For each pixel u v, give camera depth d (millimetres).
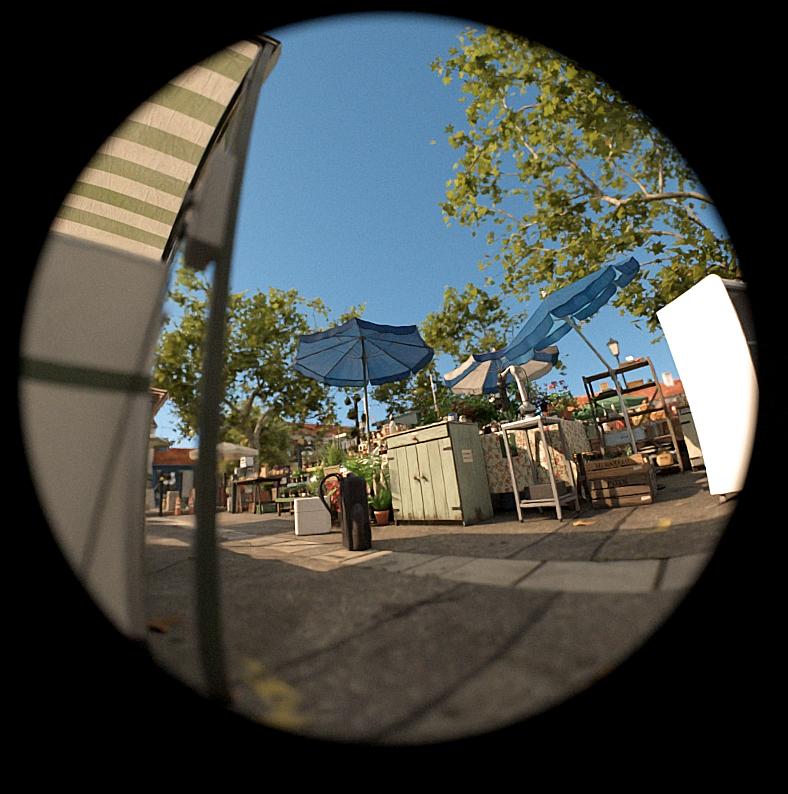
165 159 1632
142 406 578
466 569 1313
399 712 456
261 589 1259
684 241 4077
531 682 485
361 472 3273
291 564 1711
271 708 468
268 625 880
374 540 2286
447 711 443
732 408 1348
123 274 613
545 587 965
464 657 622
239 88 1328
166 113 1368
